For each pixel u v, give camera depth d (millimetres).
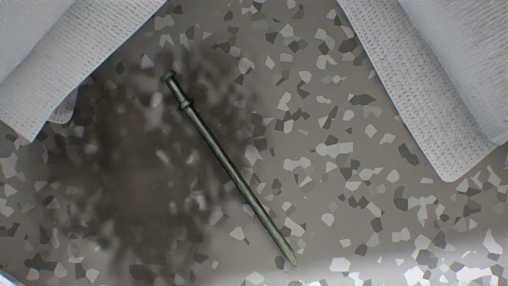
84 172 451
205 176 450
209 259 445
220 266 445
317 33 461
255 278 444
